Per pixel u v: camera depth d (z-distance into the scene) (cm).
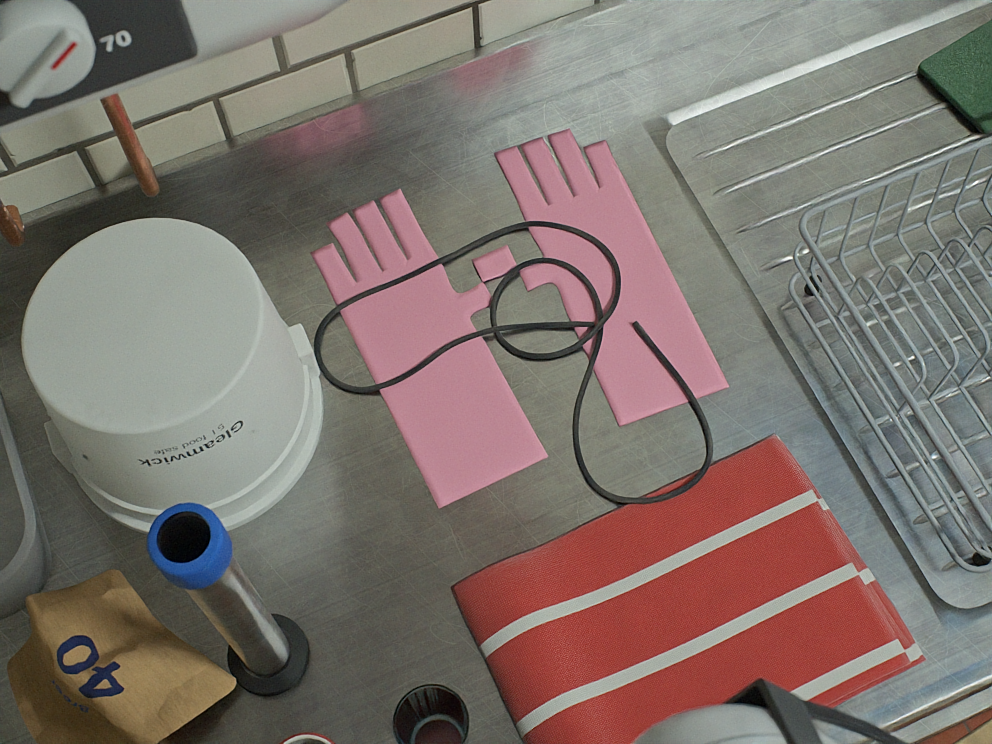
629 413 119.0
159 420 100.5
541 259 125.7
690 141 132.6
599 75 135.1
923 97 133.8
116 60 56.5
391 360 122.3
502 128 133.5
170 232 107.8
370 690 109.3
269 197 129.9
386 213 129.3
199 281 105.7
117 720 102.5
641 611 110.7
